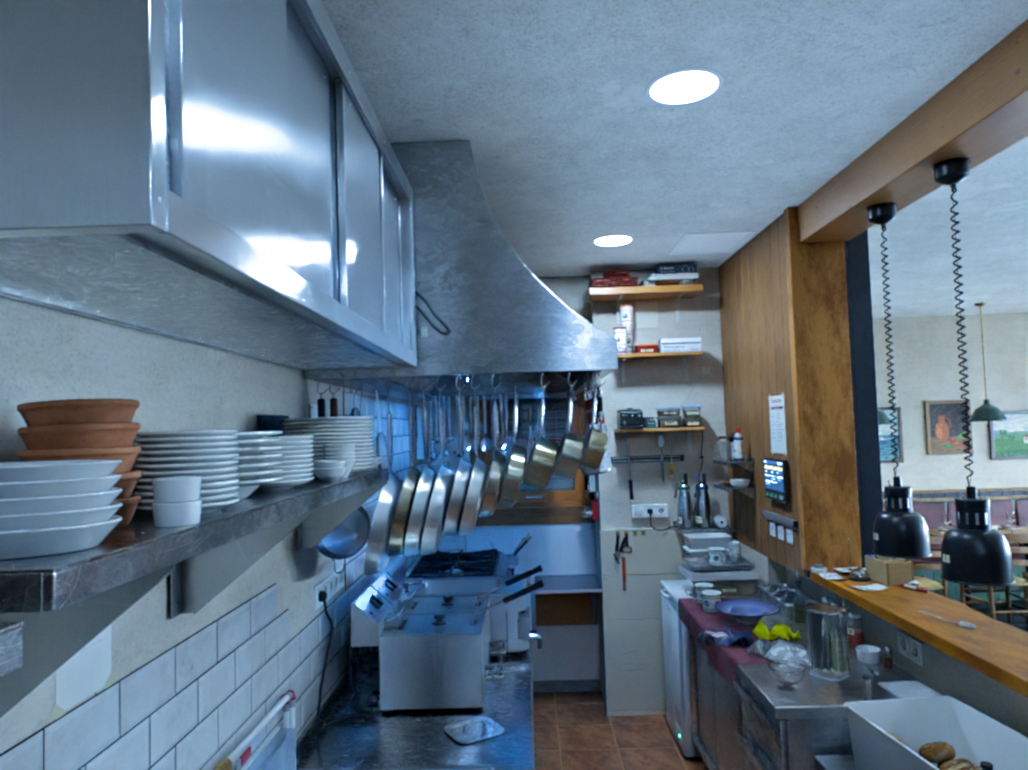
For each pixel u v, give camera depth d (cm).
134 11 71.7
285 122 116.5
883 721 222.3
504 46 187.2
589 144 254.4
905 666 265.3
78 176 71.0
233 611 179.5
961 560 223.9
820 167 285.5
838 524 329.0
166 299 111.1
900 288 564.9
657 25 179.7
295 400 234.3
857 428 334.1
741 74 206.6
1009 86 189.5
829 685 252.8
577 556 496.3
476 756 217.2
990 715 216.8
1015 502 716.1
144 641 139.0
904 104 230.2
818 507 329.6
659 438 458.4
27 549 75.6
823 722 235.3
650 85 210.2
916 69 207.1
